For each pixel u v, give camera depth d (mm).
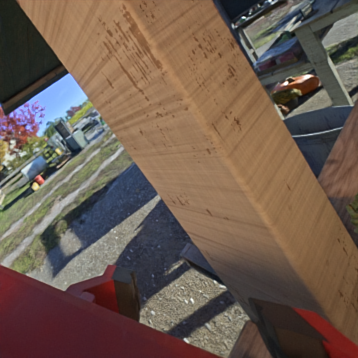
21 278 67
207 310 784
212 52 113
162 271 1051
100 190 2575
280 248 121
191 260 263
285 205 121
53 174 6340
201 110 105
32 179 6679
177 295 904
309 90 1430
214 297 805
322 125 940
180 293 902
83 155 5536
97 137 6667
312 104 1335
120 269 81
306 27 836
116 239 1527
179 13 107
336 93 891
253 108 120
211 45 113
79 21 128
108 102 162
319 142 825
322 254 129
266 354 195
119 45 115
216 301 789
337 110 868
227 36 119
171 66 102
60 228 2405
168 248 1145
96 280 73
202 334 735
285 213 121
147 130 146
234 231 144
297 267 121
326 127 933
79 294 63
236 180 114
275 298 159
